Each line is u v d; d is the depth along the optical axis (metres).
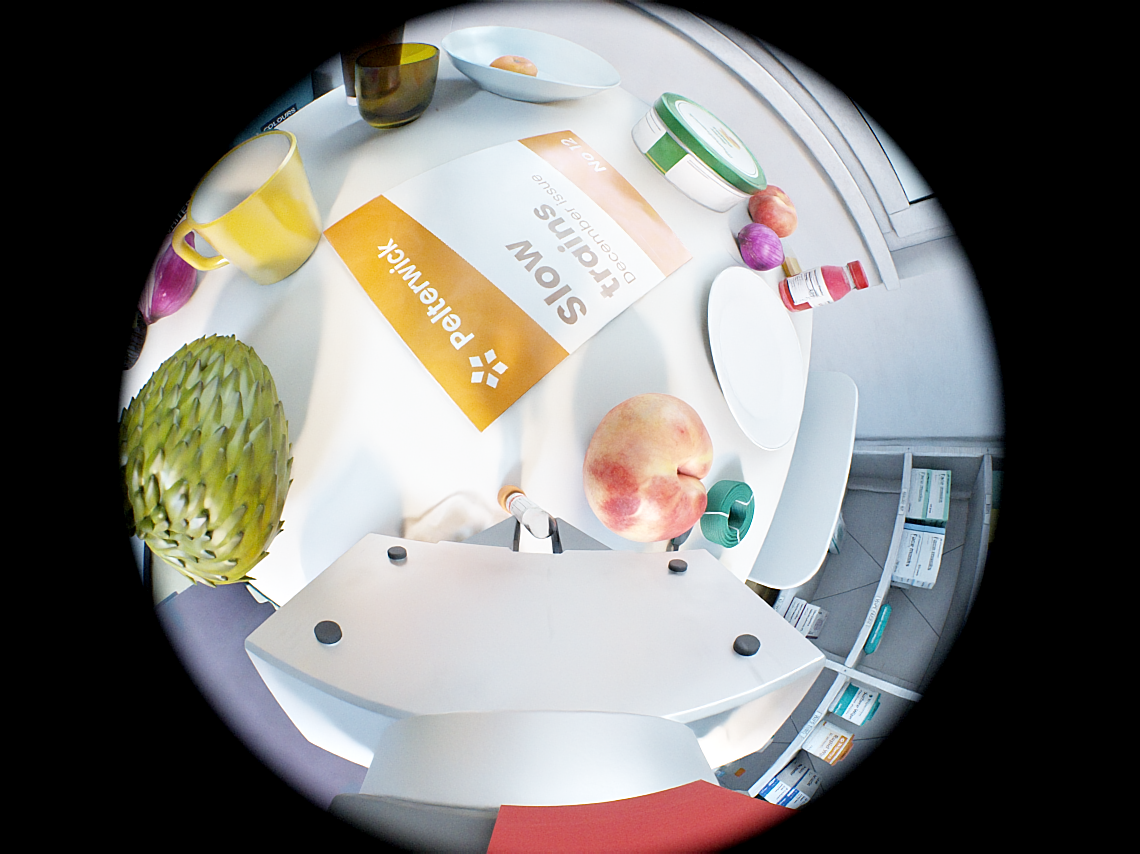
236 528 0.074
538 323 0.210
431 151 0.174
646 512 0.160
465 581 0.070
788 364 0.330
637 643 0.051
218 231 0.057
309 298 0.150
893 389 0.548
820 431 0.357
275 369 0.143
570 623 0.058
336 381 0.163
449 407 0.193
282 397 0.146
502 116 0.196
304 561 0.150
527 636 0.052
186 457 0.051
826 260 0.445
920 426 0.527
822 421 0.361
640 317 0.247
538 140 0.208
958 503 0.432
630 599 0.067
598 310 0.228
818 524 0.296
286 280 0.140
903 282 0.307
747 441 0.301
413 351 0.179
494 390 0.200
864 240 0.321
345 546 0.164
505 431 0.206
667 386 0.257
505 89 0.167
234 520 0.073
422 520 0.185
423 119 0.165
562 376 0.221
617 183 0.239
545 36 0.149
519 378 0.206
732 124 0.300
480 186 0.190
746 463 0.301
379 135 0.151
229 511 0.071
